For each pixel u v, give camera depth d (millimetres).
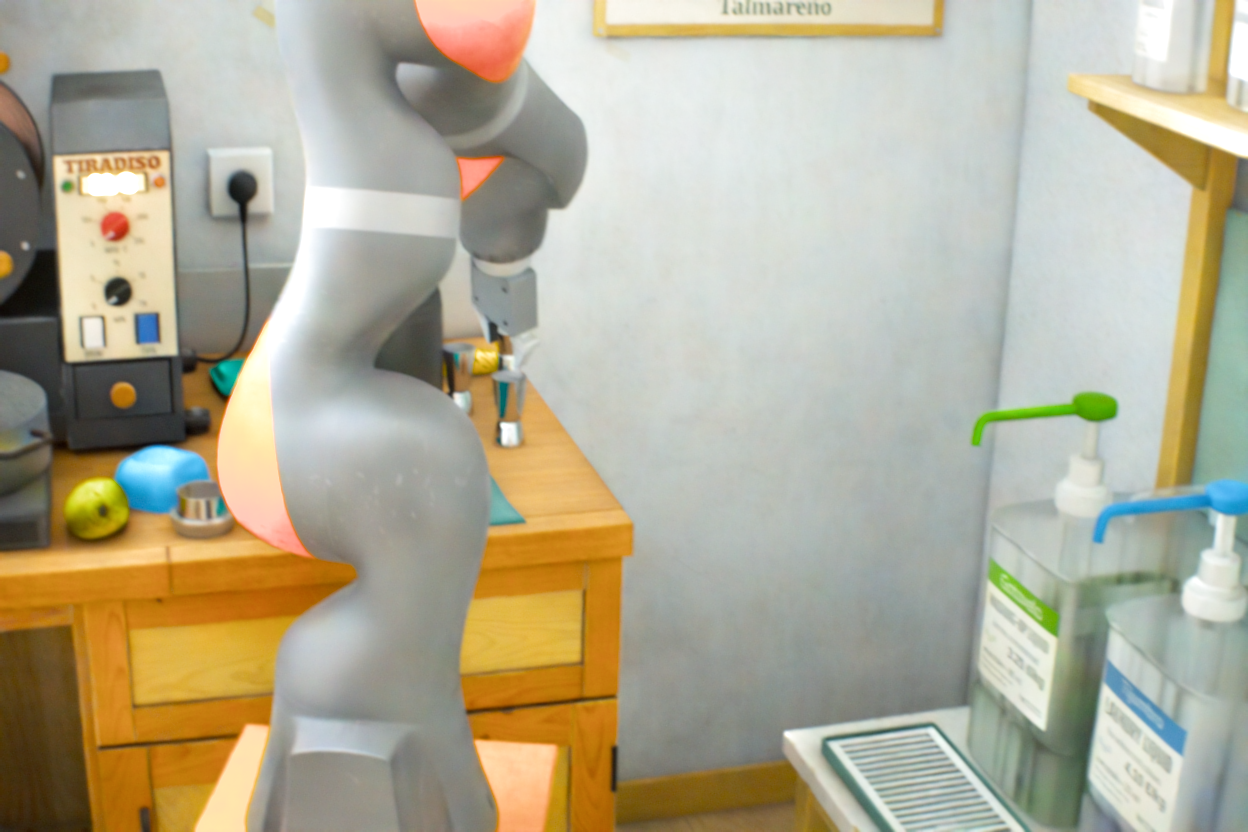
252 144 2445
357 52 1544
